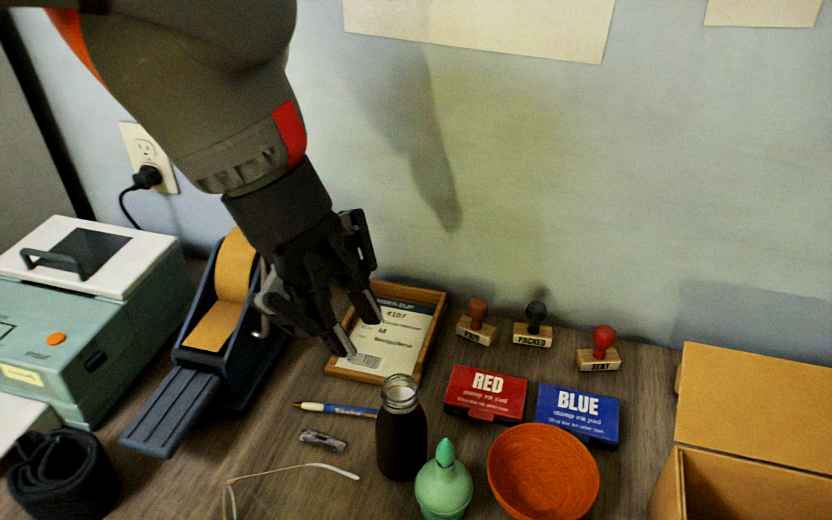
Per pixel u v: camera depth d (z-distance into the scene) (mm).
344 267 518
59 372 666
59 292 764
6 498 674
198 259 1004
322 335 514
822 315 787
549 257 843
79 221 855
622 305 862
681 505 555
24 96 863
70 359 680
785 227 725
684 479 630
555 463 695
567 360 840
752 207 721
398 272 937
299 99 791
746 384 612
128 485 688
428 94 738
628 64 656
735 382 614
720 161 696
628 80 667
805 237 726
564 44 659
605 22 635
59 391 688
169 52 358
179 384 709
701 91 654
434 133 769
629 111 687
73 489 608
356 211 533
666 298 835
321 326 501
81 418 716
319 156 839
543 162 754
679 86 657
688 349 630
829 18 582
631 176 736
